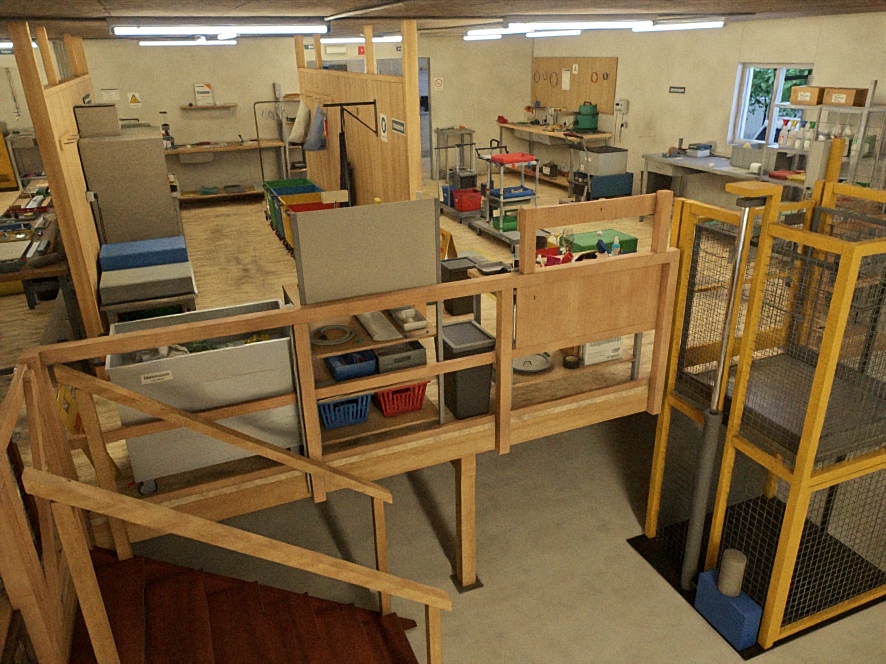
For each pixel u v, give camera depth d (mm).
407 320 3858
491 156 7529
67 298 4498
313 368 3563
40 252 4731
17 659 2588
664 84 8766
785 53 7050
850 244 3118
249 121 10224
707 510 5241
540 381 4256
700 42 8088
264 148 10445
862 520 4679
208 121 10006
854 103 5884
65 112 4825
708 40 7969
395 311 4074
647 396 4557
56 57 9008
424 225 3517
